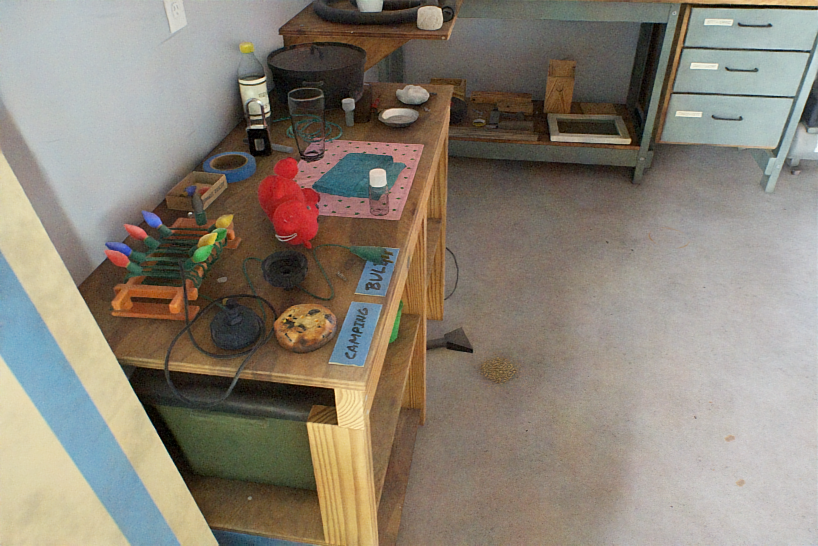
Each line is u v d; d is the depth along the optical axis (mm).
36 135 910
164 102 1242
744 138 2866
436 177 1931
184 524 917
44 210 938
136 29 1130
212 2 1405
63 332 698
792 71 2670
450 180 3165
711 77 2737
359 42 1824
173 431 1124
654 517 1610
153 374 1082
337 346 896
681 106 2829
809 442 1798
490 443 1810
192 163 1374
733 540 1556
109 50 1059
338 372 855
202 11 1363
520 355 2110
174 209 1231
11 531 623
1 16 830
